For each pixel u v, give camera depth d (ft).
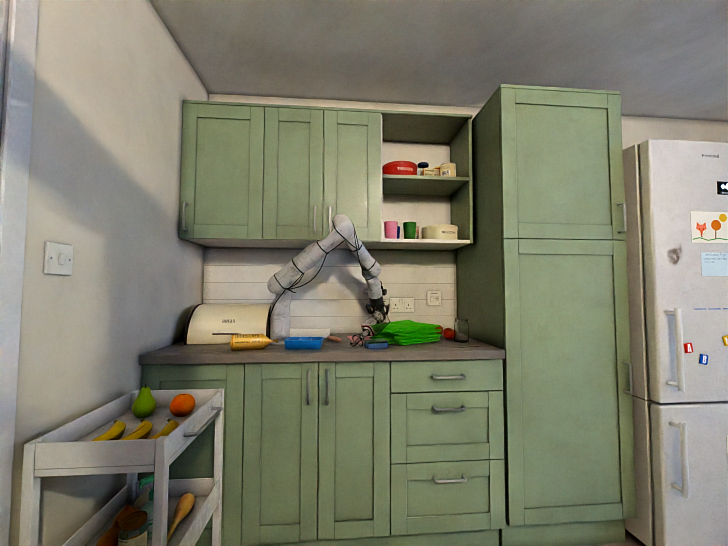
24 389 2.641
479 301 5.560
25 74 2.583
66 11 3.023
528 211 4.852
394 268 6.518
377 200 5.507
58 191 2.953
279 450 4.338
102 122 3.501
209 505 3.531
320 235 5.391
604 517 4.694
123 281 3.867
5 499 2.447
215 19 4.645
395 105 6.719
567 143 4.963
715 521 4.498
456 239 5.878
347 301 6.403
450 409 4.415
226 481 4.239
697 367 4.590
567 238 4.861
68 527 3.085
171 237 4.986
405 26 4.763
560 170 4.931
